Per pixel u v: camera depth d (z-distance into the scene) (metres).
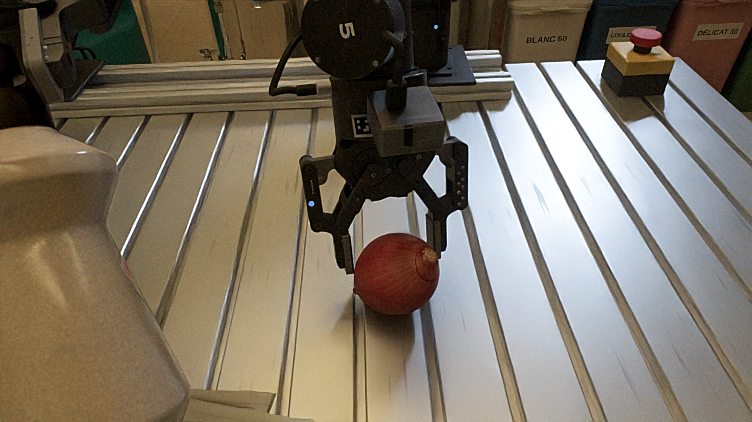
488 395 0.406
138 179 0.631
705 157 0.641
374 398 0.406
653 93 0.759
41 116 0.216
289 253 0.529
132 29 2.140
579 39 1.913
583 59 2.003
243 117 0.738
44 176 0.194
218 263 0.521
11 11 0.682
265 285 0.497
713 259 0.511
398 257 0.422
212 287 0.497
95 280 0.206
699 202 0.576
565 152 0.655
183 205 0.592
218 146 0.689
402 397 0.406
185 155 0.669
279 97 0.741
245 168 0.644
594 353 0.433
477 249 0.540
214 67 0.794
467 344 0.442
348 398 0.406
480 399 0.403
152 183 0.624
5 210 0.191
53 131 0.217
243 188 0.613
